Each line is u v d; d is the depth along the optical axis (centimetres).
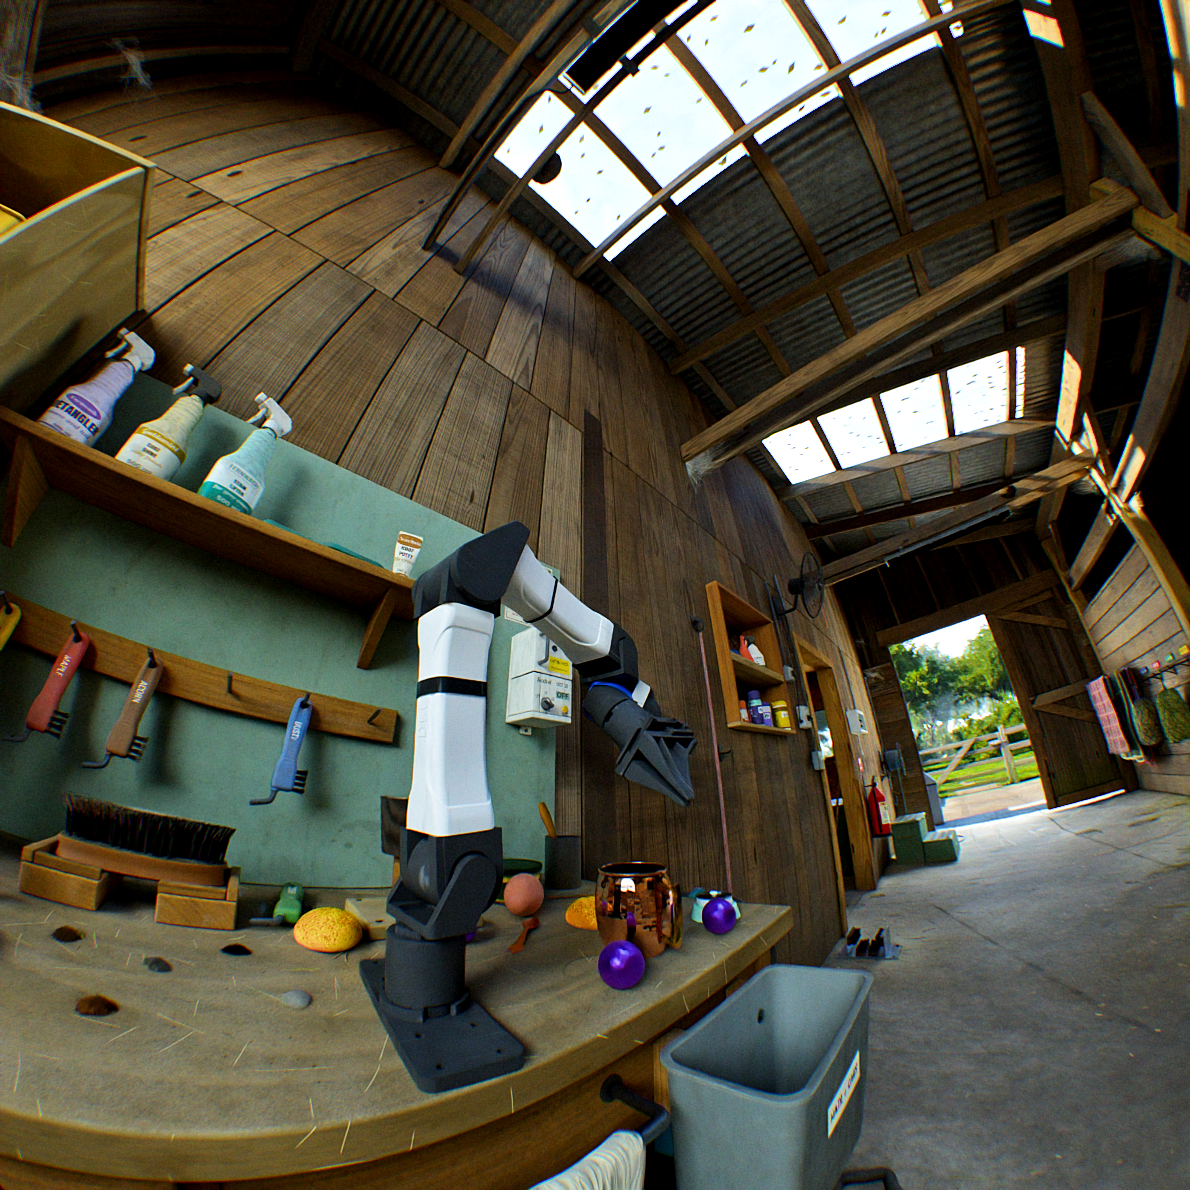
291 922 30.5
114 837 22.0
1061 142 73.2
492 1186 11.2
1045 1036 45.4
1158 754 178.6
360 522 75.4
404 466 90.3
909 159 135.2
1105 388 201.5
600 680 53.0
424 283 121.3
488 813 28.9
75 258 25.0
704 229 213.1
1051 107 62.0
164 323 52.2
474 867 25.3
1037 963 81.3
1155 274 101.9
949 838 270.2
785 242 209.2
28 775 22.3
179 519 43.6
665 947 33.6
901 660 2445.6
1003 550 416.4
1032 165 102.6
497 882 26.9
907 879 248.5
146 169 27.0
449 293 130.1
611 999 24.4
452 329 123.4
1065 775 290.5
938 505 404.1
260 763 47.8
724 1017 27.5
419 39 107.9
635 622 136.9
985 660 1956.0
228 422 59.2
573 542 128.5
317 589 63.3
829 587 526.8
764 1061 27.6
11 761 21.0
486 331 138.3
